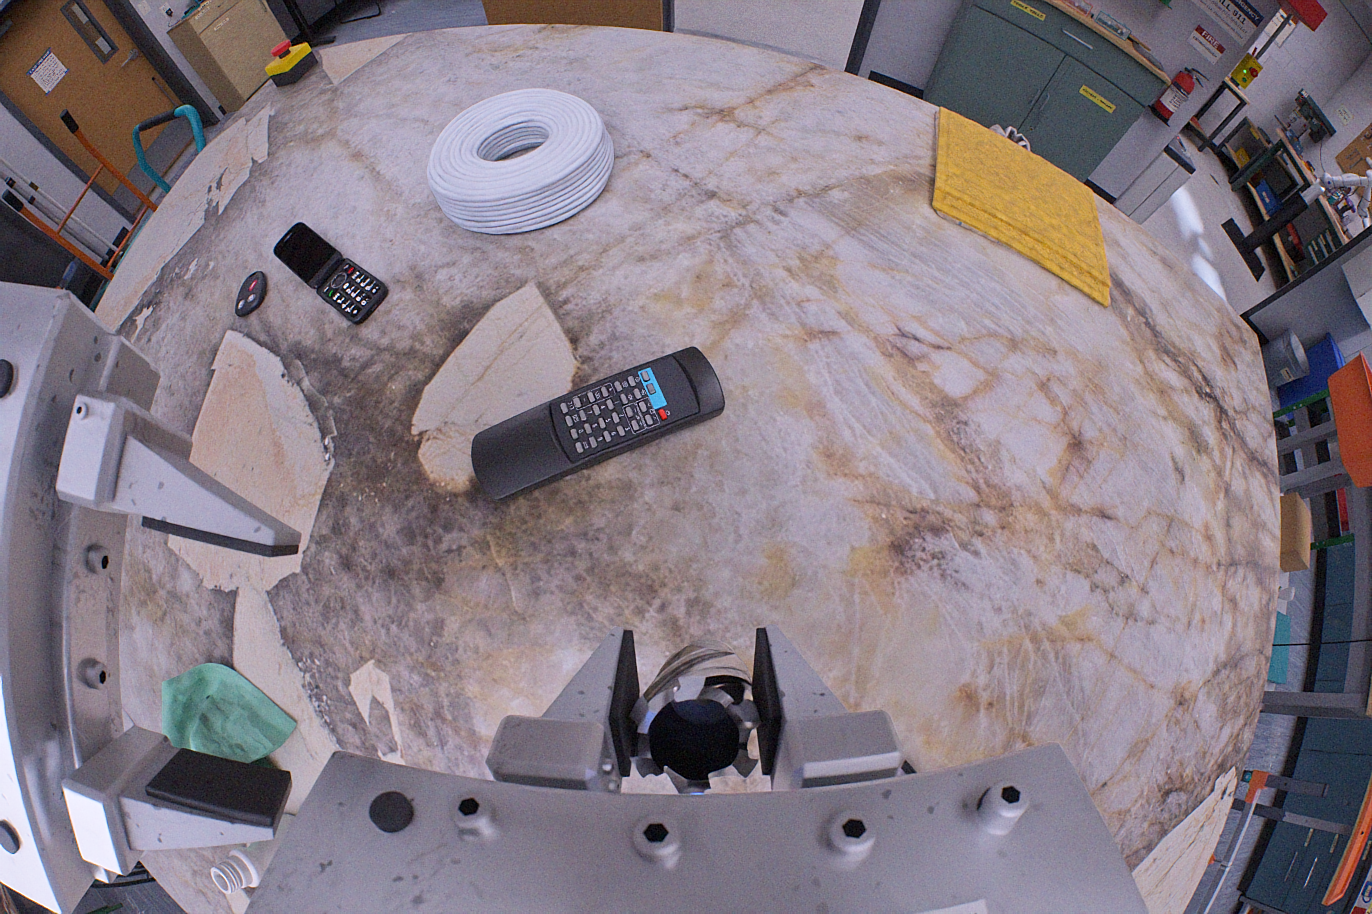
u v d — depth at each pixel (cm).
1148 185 129.3
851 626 31.4
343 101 46.2
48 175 77.6
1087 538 32.4
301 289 38.1
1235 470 33.6
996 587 31.7
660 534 32.8
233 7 116.6
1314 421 95.5
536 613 31.7
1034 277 38.0
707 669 9.0
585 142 34.5
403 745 29.5
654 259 37.6
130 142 133.0
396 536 32.8
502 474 31.9
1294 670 101.2
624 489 33.5
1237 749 26.0
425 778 5.4
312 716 29.7
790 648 9.3
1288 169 118.5
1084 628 30.7
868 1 121.4
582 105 35.6
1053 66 94.4
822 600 31.8
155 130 147.4
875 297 36.9
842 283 37.1
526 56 46.0
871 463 33.8
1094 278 37.1
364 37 194.2
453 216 37.0
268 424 35.0
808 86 43.8
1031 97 112.2
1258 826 82.2
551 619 31.6
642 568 32.3
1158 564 31.6
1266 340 134.0
